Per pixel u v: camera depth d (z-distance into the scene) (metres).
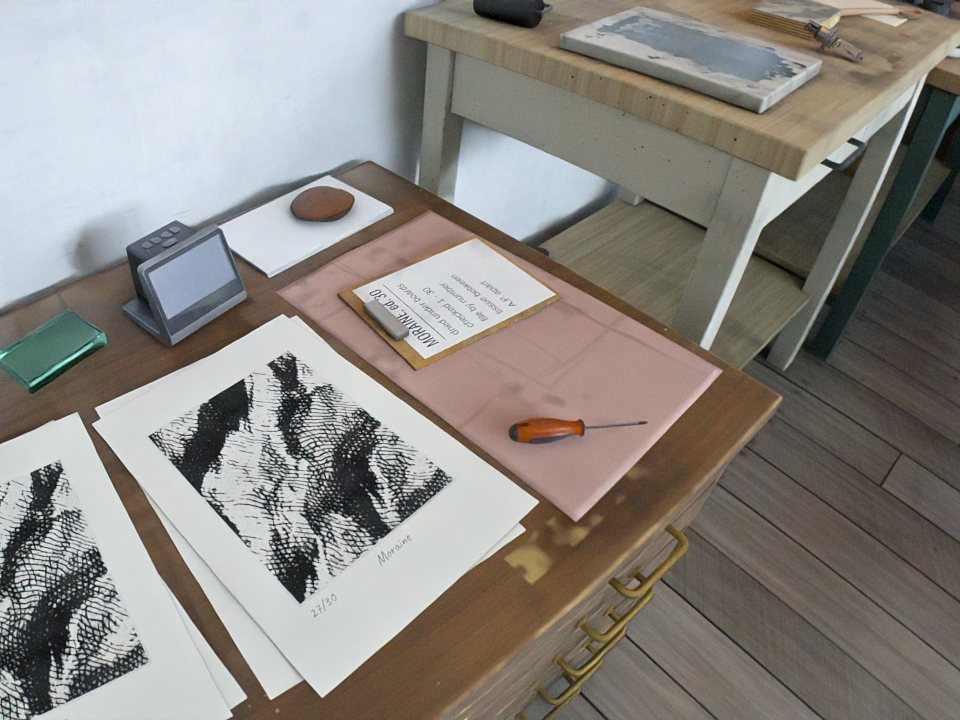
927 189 1.604
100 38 0.841
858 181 1.142
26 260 0.952
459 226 0.977
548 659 0.724
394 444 0.688
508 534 0.594
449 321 0.814
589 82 0.812
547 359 0.754
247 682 0.523
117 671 0.538
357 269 0.922
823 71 0.758
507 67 0.916
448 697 0.492
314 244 0.969
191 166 1.015
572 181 1.618
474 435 0.686
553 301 0.816
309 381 0.771
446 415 0.711
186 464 0.700
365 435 0.702
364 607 0.558
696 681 0.969
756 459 1.272
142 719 0.505
